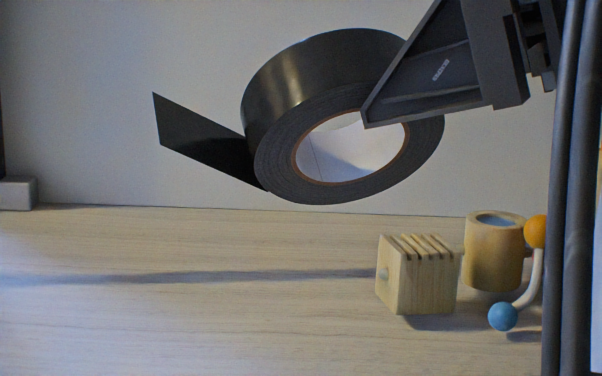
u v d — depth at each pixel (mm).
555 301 190
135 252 891
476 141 972
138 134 988
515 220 807
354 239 932
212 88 971
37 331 740
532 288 748
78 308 778
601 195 221
